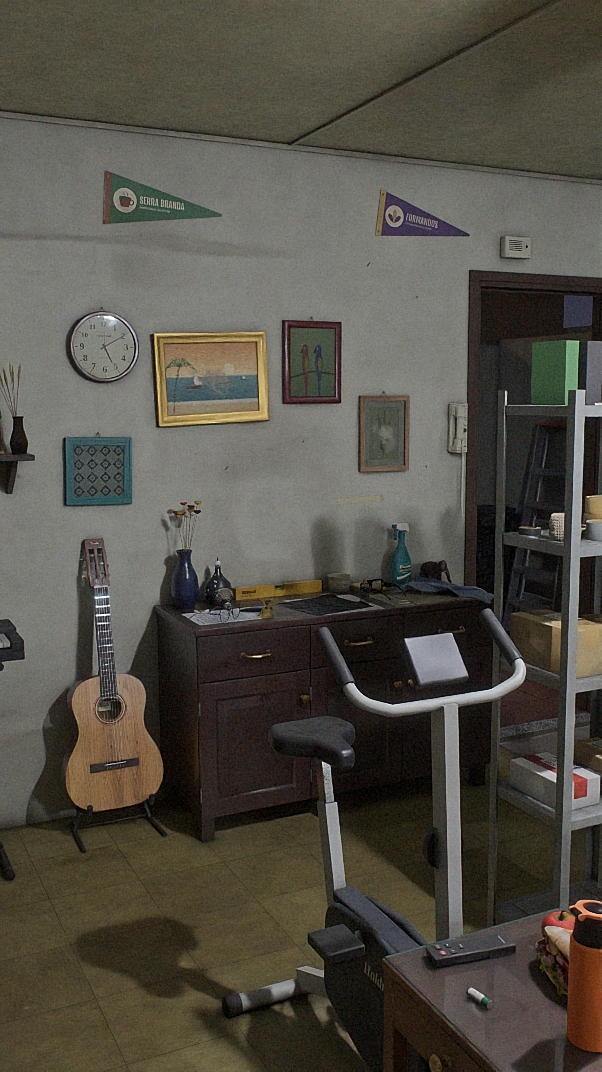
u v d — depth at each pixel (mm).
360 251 4135
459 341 4395
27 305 3588
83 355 3675
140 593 3897
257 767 3673
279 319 4015
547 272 4556
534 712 5131
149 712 3971
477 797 4048
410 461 4358
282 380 4052
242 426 4000
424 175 4223
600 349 2697
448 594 4096
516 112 3516
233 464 4002
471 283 4374
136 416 3808
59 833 3729
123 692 3728
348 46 2846
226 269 3894
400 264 4223
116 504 3815
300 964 2862
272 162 3924
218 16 2617
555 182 4517
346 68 3037
